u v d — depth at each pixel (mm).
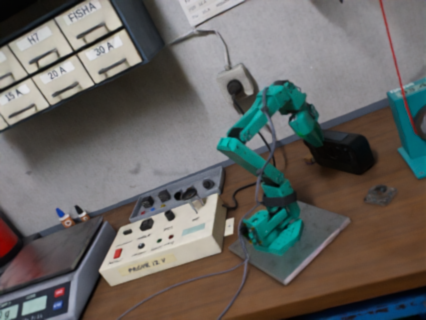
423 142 809
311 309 663
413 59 1030
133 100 1154
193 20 1024
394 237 680
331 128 1127
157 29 1049
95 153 1254
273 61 1063
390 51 1025
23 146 1265
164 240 906
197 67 1089
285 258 738
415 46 1015
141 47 887
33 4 1047
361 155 850
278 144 1181
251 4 999
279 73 1077
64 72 919
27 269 1012
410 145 815
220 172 1151
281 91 718
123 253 941
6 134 1249
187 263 885
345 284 642
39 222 1416
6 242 1309
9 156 1288
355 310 804
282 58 1057
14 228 1429
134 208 1210
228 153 701
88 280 948
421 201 724
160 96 1140
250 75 1087
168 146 1218
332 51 1037
